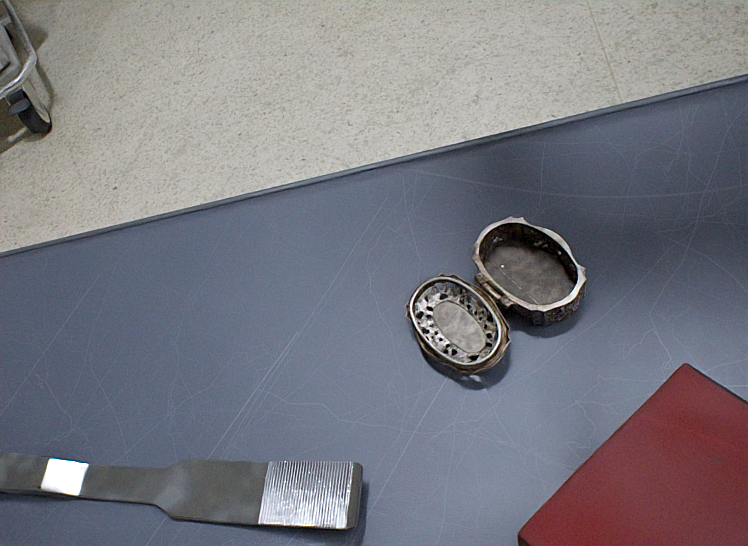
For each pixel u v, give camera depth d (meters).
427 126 1.531
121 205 1.751
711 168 0.296
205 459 0.312
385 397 0.297
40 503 0.331
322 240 0.349
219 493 0.298
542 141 0.334
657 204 0.296
